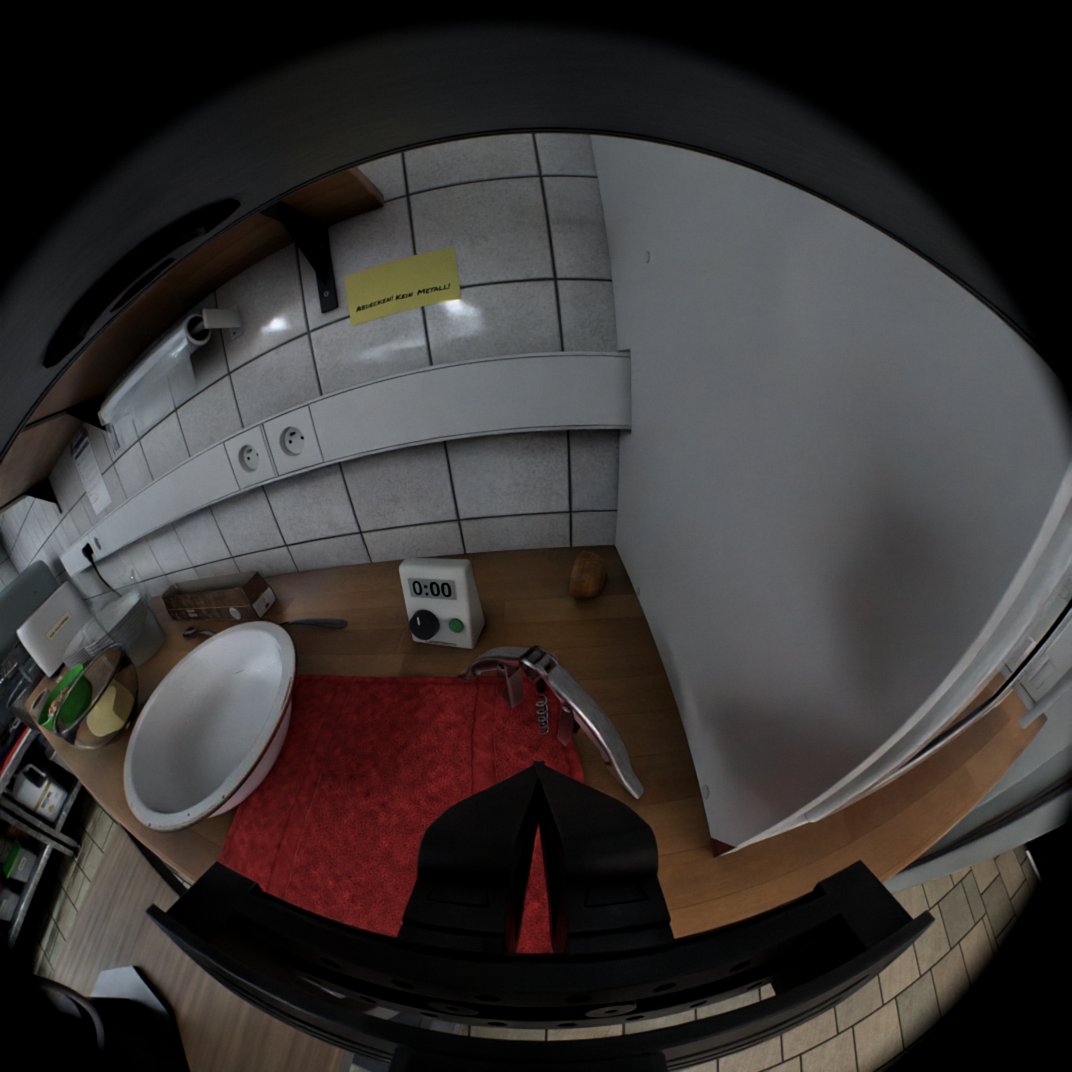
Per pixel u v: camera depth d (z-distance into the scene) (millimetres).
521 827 67
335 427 336
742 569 159
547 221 206
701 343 144
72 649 383
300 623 393
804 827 150
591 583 355
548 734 257
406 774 239
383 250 227
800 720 106
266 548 506
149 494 365
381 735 268
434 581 316
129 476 379
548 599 397
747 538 150
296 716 287
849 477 71
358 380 341
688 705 238
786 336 76
